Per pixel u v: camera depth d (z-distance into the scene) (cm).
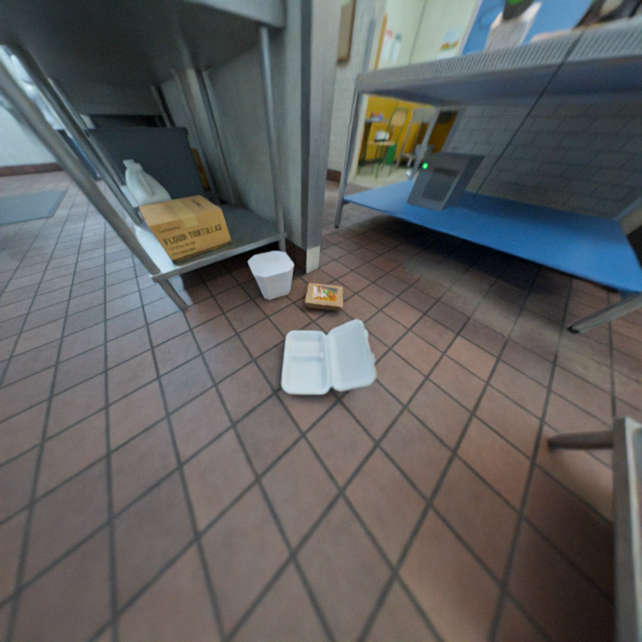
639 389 59.3
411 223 160.5
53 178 295.4
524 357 67.7
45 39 52.1
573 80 76.0
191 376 61.6
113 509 39.8
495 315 82.9
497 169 147.8
